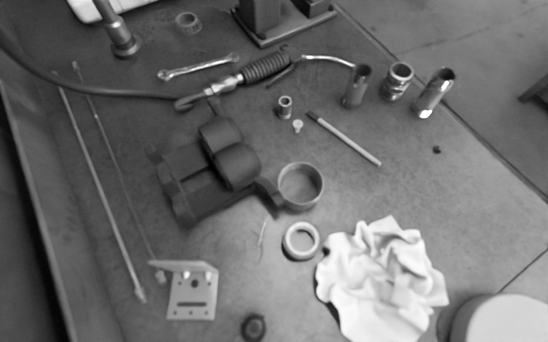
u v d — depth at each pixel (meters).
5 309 0.260
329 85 0.544
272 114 0.512
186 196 0.425
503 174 0.471
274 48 0.583
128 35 0.538
